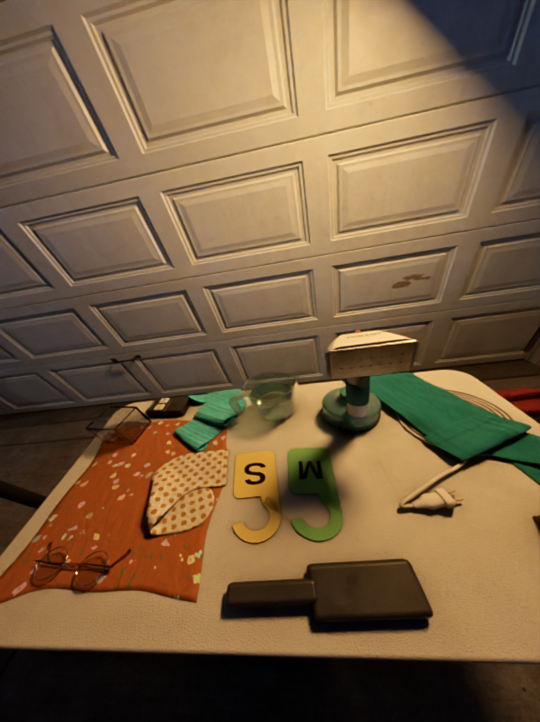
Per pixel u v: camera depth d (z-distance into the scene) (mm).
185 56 680
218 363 1554
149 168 852
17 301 1226
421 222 976
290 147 813
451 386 532
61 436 1605
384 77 708
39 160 841
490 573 267
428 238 1013
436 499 325
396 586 258
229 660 646
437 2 618
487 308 1250
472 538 296
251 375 1620
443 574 272
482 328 1342
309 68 693
